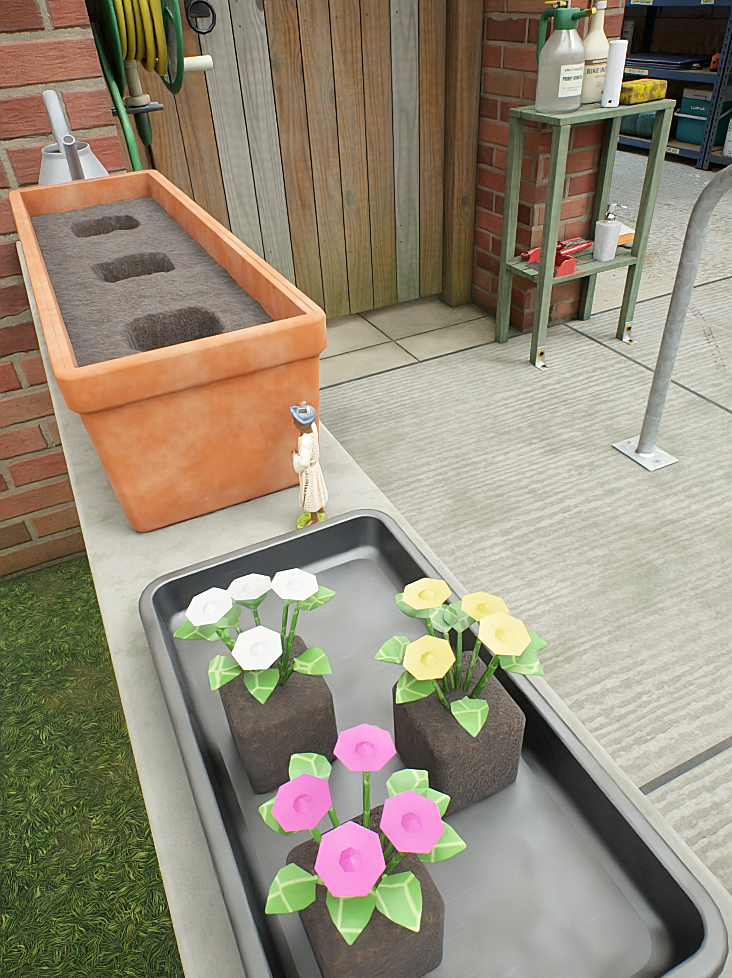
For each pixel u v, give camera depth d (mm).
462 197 2567
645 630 1409
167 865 348
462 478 1867
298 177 2328
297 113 2219
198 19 1970
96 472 638
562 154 1966
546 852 338
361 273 2621
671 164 4539
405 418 2137
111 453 500
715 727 1224
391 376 2366
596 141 2282
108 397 468
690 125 4512
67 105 1200
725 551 1581
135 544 551
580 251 2386
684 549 1594
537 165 2238
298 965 305
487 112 2385
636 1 4435
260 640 318
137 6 1251
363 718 405
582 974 296
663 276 2960
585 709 1268
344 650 447
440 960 297
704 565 1549
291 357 512
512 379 2299
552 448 1958
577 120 1929
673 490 1773
